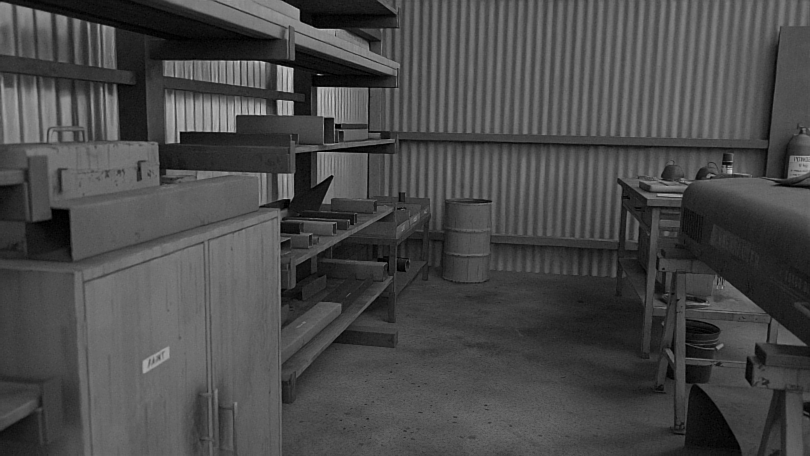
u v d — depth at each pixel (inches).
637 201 163.35
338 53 103.96
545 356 144.55
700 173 184.30
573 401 121.18
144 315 54.78
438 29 221.95
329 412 114.49
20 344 47.87
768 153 203.48
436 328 162.73
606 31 211.79
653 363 141.62
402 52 224.95
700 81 209.15
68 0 57.56
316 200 122.76
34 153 52.67
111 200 53.43
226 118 124.57
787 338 160.60
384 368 135.52
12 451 49.31
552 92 217.52
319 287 134.03
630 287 208.64
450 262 210.77
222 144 88.69
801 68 198.55
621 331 163.40
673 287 116.18
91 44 87.60
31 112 77.64
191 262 61.76
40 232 51.22
